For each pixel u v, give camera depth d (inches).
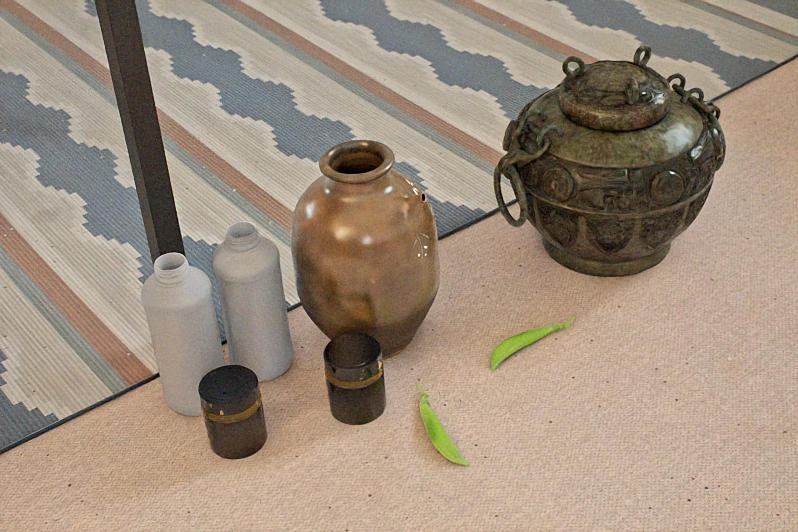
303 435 59.67
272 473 57.71
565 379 61.91
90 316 67.98
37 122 86.48
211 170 79.89
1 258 73.01
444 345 64.59
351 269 58.29
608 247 65.67
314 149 81.33
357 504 55.83
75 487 57.68
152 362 64.50
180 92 88.98
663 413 59.53
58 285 70.50
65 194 78.46
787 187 74.92
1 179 80.42
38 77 92.20
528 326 65.48
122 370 64.11
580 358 63.15
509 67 89.30
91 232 74.75
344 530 54.62
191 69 91.88
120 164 81.13
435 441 58.01
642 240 65.11
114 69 55.40
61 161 81.87
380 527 54.65
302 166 79.66
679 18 94.30
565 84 65.62
